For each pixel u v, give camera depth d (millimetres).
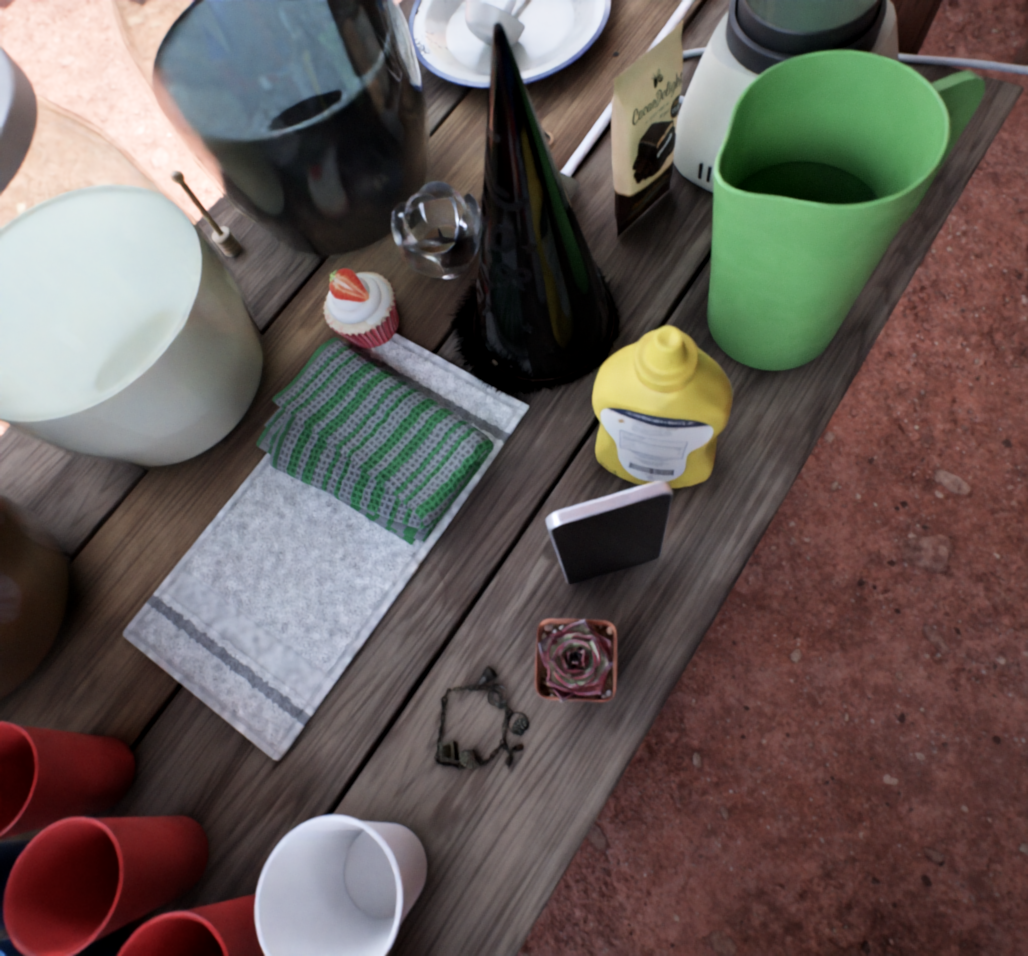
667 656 539
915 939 1098
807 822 1175
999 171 1572
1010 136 1603
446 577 587
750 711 1248
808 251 452
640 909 1164
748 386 610
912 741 1195
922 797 1164
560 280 538
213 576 613
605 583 566
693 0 766
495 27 390
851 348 609
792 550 1338
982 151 662
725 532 567
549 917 1179
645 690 533
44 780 466
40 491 676
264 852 530
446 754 530
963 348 1434
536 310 556
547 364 607
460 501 605
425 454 602
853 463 1384
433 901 502
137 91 2095
